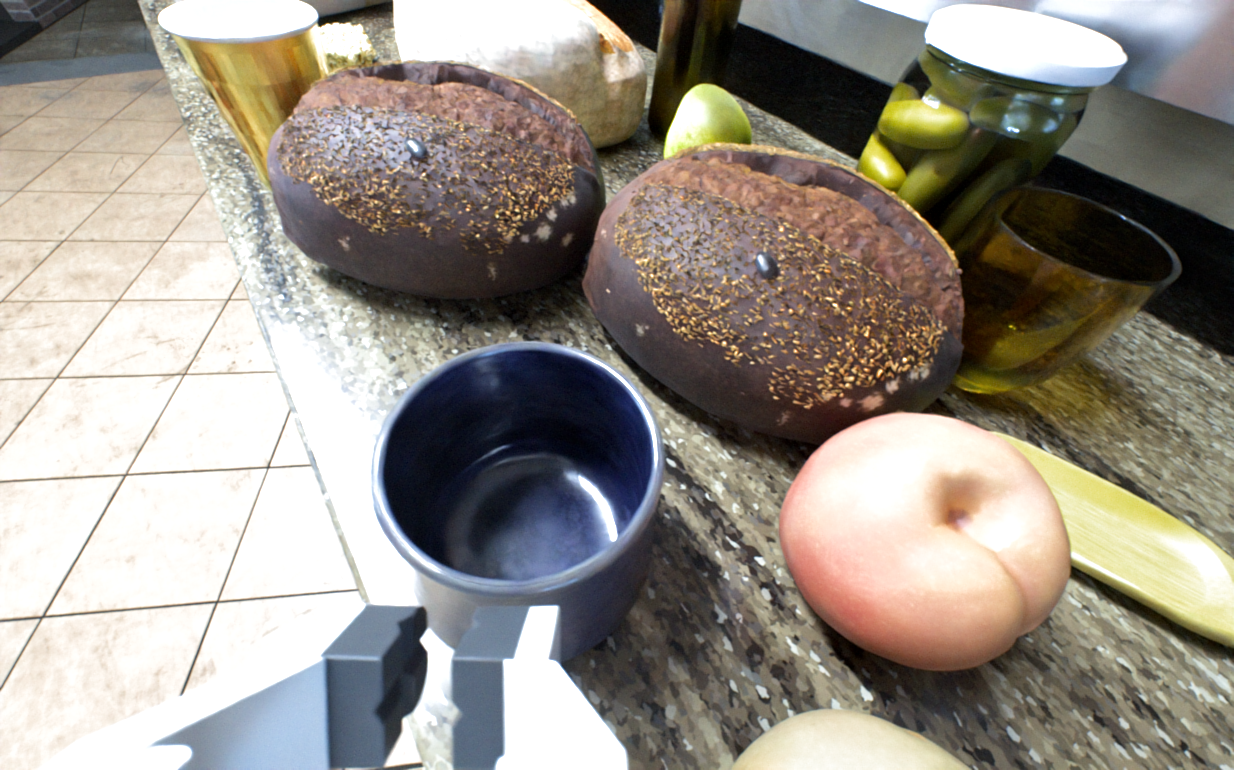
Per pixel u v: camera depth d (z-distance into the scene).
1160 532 0.204
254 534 1.029
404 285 0.246
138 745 0.052
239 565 0.987
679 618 0.175
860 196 0.214
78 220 1.640
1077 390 0.268
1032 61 0.203
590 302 0.245
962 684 0.169
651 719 0.155
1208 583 0.191
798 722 0.124
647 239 0.199
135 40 2.653
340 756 0.071
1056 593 0.128
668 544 0.192
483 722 0.070
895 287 0.185
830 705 0.161
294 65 0.266
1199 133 0.241
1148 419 0.258
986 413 0.251
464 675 0.070
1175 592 0.189
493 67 0.337
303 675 0.066
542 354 0.152
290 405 0.219
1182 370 0.286
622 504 0.187
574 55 0.333
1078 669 0.175
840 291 0.178
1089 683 0.172
